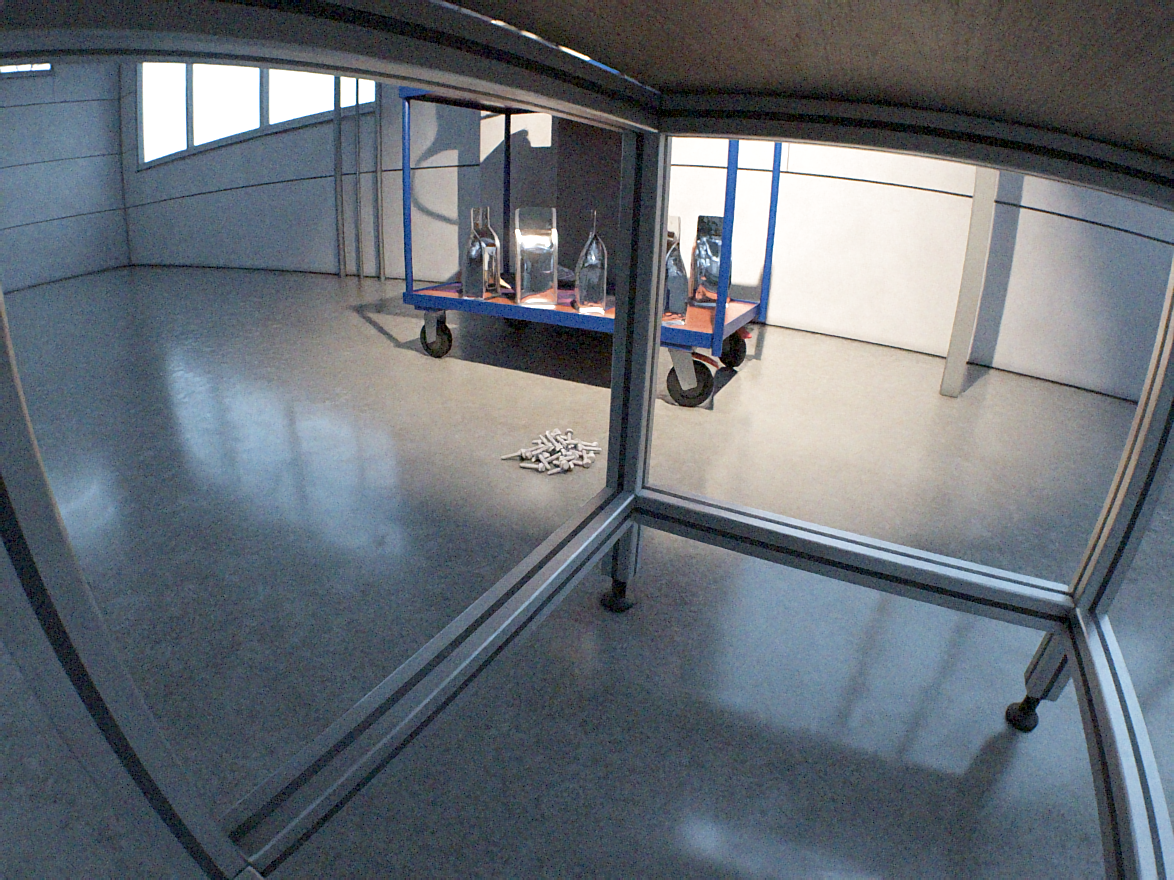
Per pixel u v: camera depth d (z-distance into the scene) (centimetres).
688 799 48.1
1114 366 176.3
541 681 62.3
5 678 48.3
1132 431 40.8
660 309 61.3
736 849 42.9
